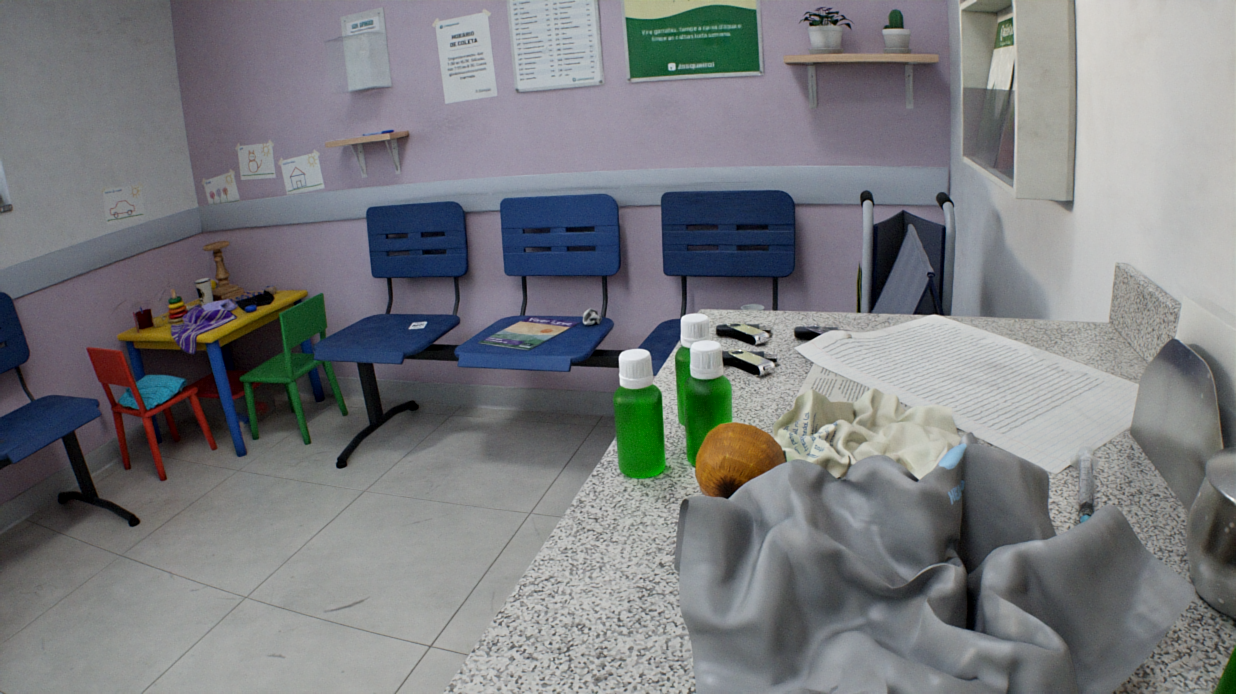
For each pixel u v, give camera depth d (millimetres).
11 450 1747
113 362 2302
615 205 2379
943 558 332
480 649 349
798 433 520
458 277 2740
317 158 2738
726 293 2452
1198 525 299
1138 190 647
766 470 423
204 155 2912
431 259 2638
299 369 2689
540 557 422
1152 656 278
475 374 2877
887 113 2083
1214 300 484
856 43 2034
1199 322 398
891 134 2103
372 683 1495
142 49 2592
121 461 2623
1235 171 440
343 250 2858
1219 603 288
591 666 334
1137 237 657
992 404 554
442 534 2062
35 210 2211
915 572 323
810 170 2209
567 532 445
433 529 2089
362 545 2024
